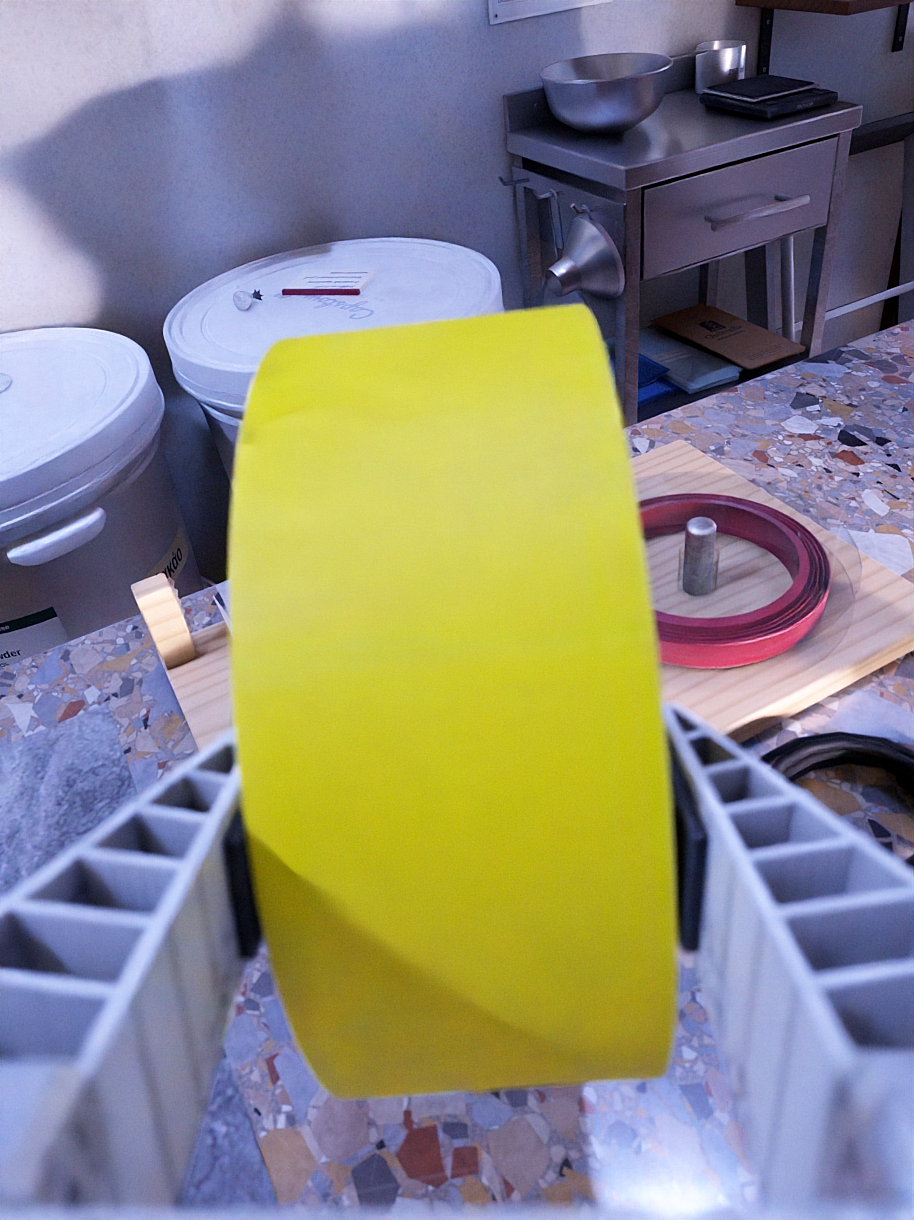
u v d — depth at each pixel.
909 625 0.351
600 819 0.102
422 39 1.239
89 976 0.087
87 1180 0.062
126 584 1.032
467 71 1.291
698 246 1.279
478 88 1.311
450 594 0.104
